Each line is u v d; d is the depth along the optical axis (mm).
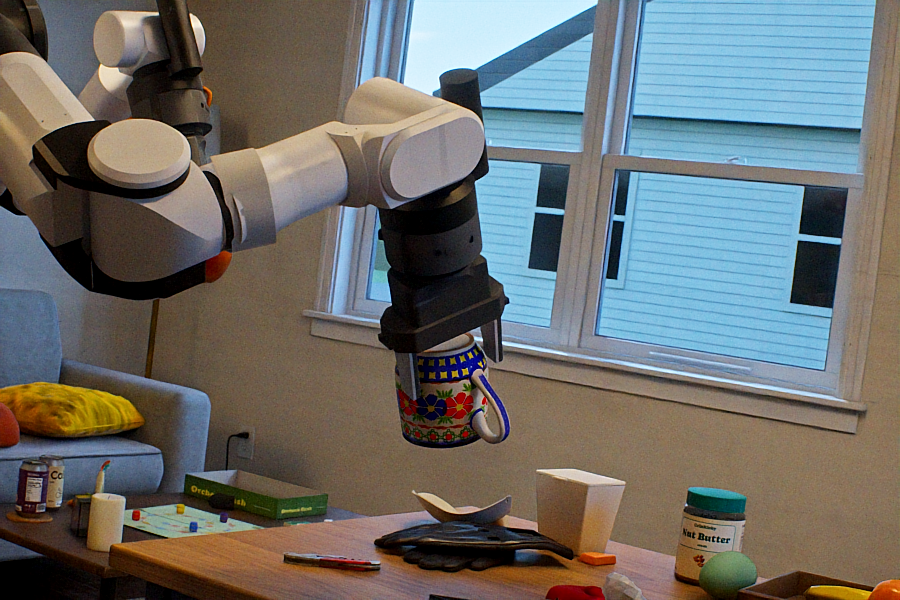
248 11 5240
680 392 4132
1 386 4527
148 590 1674
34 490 3180
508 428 1403
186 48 1672
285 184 1166
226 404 5217
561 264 4491
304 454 4985
